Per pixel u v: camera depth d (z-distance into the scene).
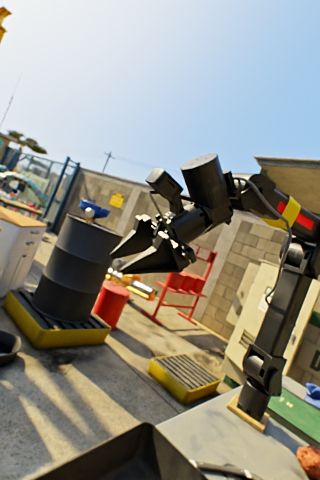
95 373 2.185
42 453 1.354
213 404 0.612
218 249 5.121
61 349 2.325
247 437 0.542
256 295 2.784
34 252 3.285
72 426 1.587
